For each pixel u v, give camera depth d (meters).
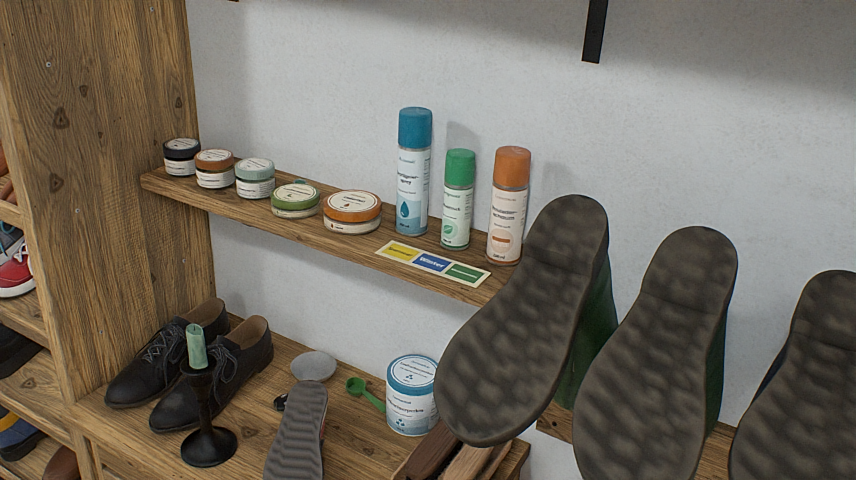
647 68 0.939
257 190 1.228
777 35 0.846
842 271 0.736
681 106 0.934
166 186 1.288
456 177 1.052
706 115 0.922
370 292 1.360
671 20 0.901
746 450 0.659
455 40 1.069
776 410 0.670
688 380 0.682
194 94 1.403
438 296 1.274
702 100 0.918
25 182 1.152
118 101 1.260
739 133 0.909
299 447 1.160
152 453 1.236
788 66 0.853
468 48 1.063
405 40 1.114
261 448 1.254
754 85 0.879
